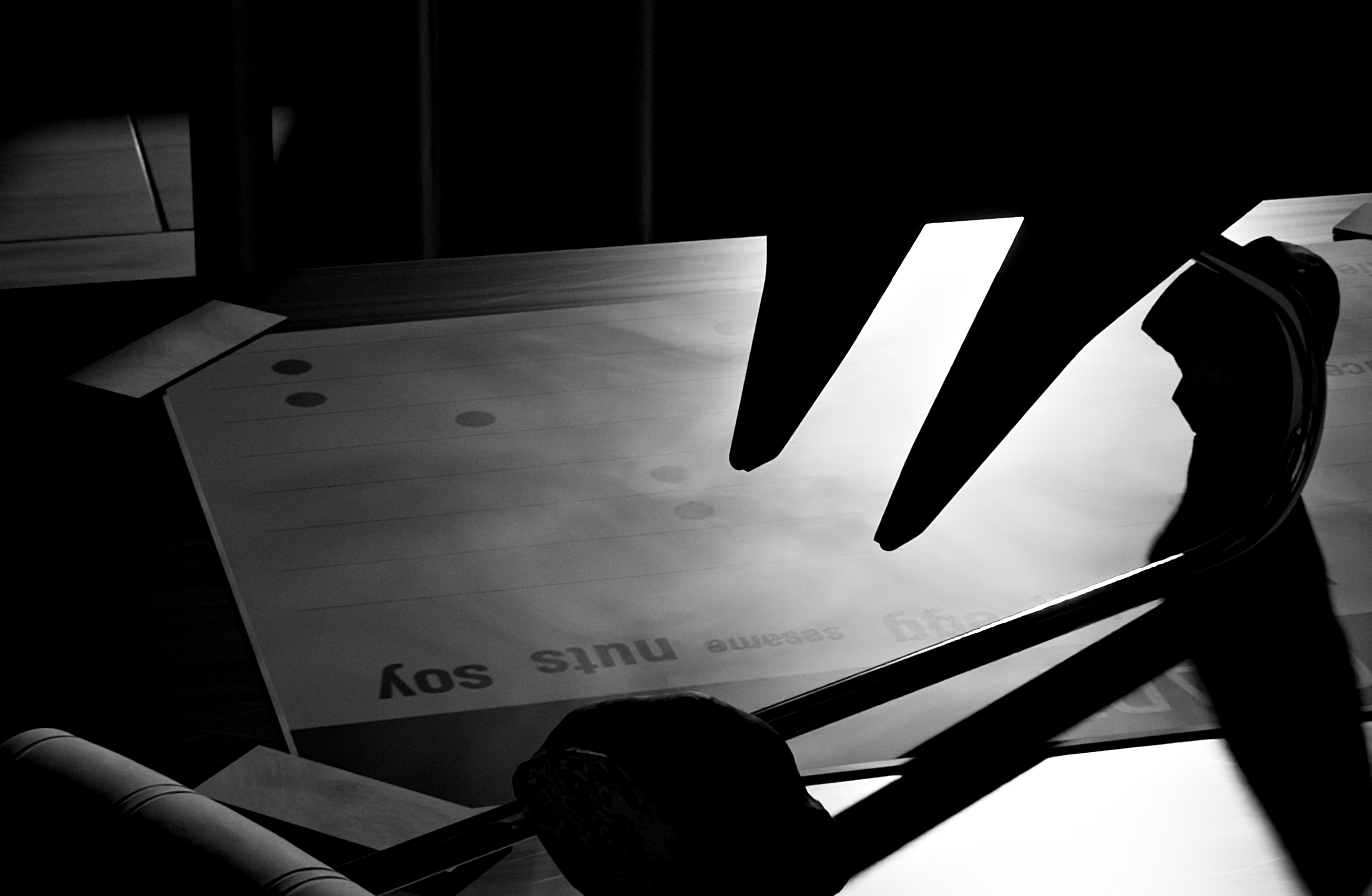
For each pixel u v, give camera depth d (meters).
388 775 0.639
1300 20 0.523
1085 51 3.916
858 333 0.578
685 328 0.810
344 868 0.581
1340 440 0.762
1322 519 0.730
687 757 0.574
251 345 0.799
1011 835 0.626
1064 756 0.650
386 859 0.585
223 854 0.561
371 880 0.582
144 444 0.758
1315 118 0.589
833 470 0.748
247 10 1.262
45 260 3.387
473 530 0.722
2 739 0.652
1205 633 0.688
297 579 0.703
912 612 0.694
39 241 3.427
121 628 0.688
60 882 0.575
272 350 0.797
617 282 0.835
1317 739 0.656
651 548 0.716
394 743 0.649
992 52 0.580
